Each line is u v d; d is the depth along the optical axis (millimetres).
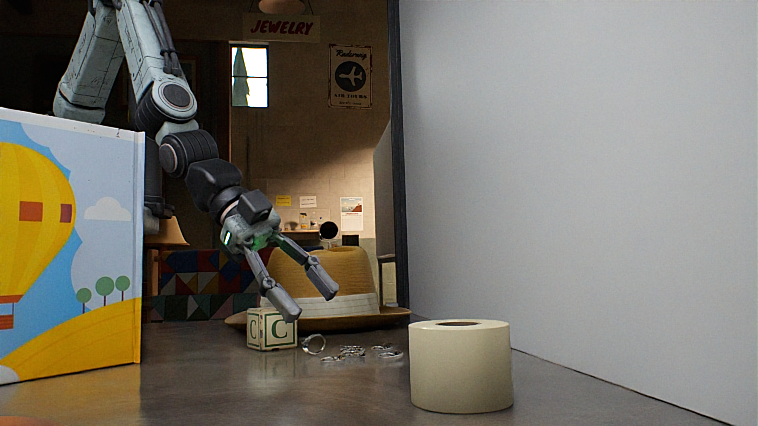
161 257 2333
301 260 553
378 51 7734
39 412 336
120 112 4118
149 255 2340
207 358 526
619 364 357
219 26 7423
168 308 2198
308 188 7384
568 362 422
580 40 398
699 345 287
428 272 848
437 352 308
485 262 599
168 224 3816
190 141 567
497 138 559
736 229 262
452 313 725
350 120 7570
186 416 314
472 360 303
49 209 463
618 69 353
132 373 459
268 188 7302
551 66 443
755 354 253
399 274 990
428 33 828
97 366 483
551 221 446
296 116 7460
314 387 381
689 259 293
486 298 597
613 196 360
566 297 424
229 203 545
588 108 389
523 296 502
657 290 319
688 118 292
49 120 469
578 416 290
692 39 289
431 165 821
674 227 304
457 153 693
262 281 515
